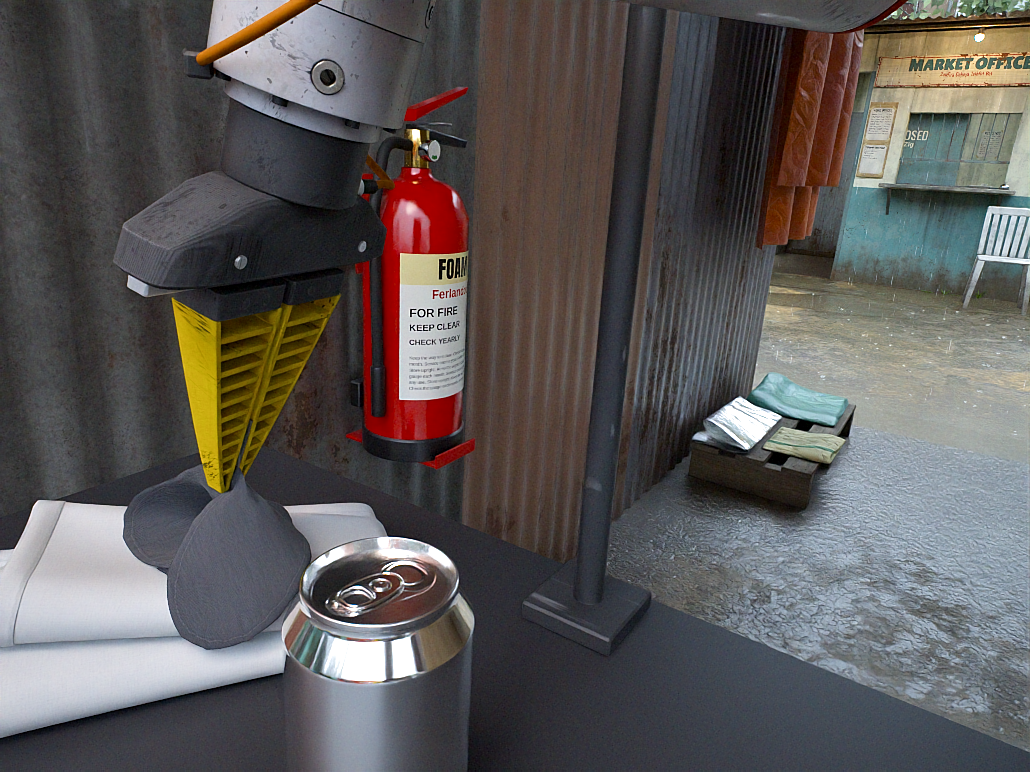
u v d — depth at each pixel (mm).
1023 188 6543
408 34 269
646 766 330
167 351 820
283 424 988
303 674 222
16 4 626
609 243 366
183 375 841
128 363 778
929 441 3029
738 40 2185
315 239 314
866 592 1879
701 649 412
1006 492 2546
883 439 2987
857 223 7331
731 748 343
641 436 2230
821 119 2360
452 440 1022
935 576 1977
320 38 251
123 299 758
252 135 275
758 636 1673
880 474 2632
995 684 1568
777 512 2287
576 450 1834
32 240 675
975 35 6485
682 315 2310
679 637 421
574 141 1487
